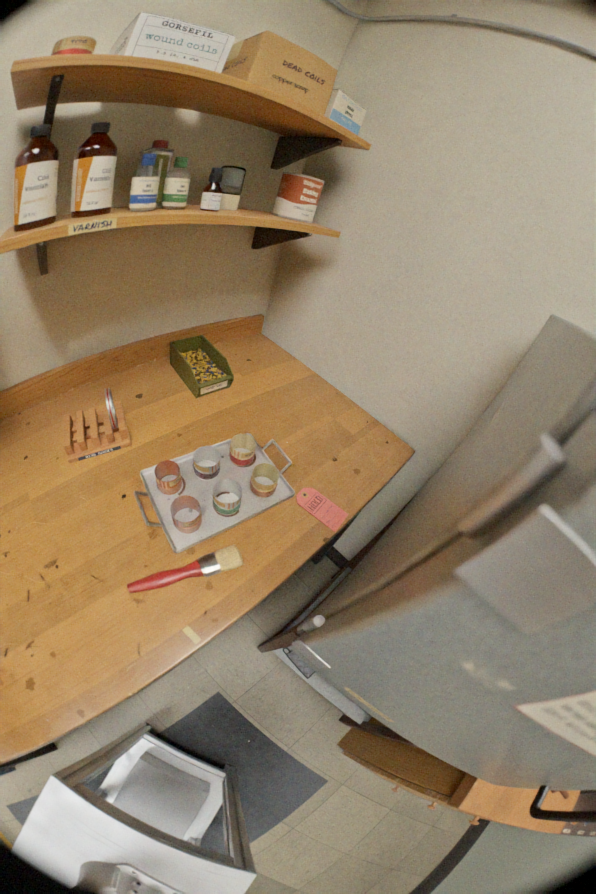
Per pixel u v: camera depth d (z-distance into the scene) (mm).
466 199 451
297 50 205
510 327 522
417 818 416
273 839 319
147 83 166
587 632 63
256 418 705
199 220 385
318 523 547
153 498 477
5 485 361
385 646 167
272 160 571
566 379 127
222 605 389
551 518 68
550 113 202
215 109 324
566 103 158
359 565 553
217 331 871
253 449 571
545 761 88
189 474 537
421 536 235
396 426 842
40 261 291
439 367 682
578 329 154
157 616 342
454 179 441
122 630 305
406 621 139
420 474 846
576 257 354
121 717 577
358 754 581
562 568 68
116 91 165
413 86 339
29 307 395
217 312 852
